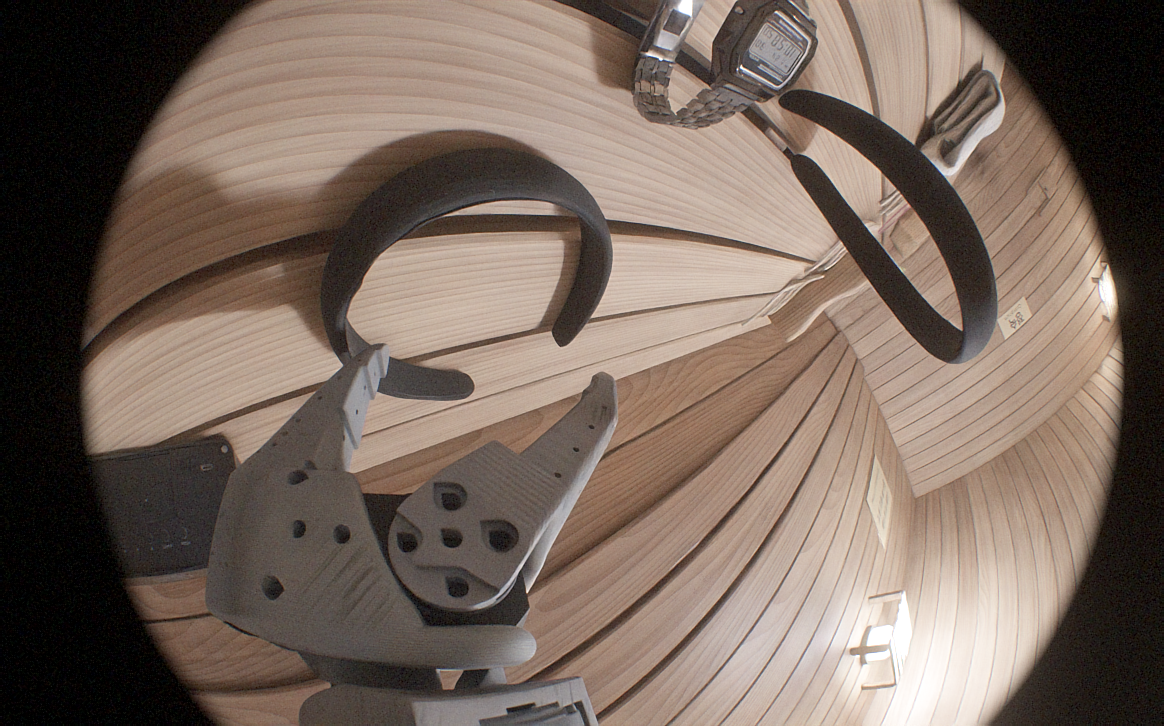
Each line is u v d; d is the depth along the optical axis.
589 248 0.150
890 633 0.450
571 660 0.257
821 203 0.166
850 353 1.388
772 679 0.355
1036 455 0.462
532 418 0.416
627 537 0.363
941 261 0.945
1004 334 0.709
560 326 0.216
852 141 0.075
